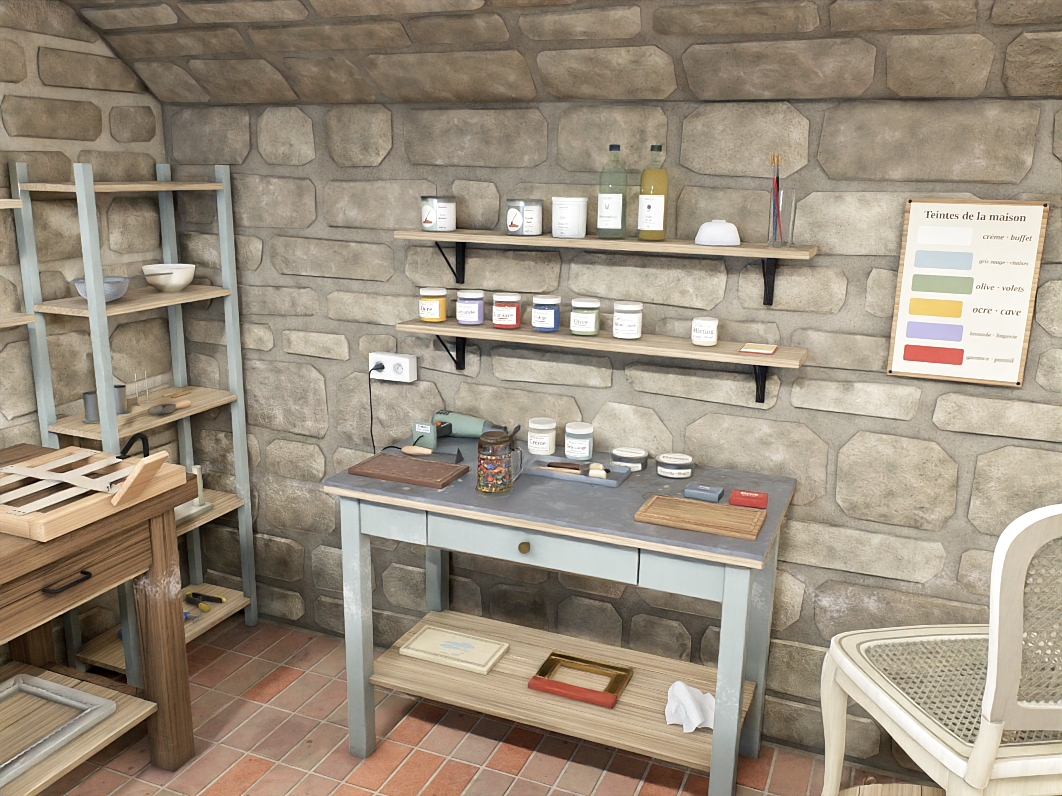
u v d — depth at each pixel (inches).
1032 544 51.15
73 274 116.96
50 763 92.79
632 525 88.79
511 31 96.73
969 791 58.23
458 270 113.67
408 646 112.35
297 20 103.67
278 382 129.13
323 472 129.87
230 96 119.56
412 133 112.77
